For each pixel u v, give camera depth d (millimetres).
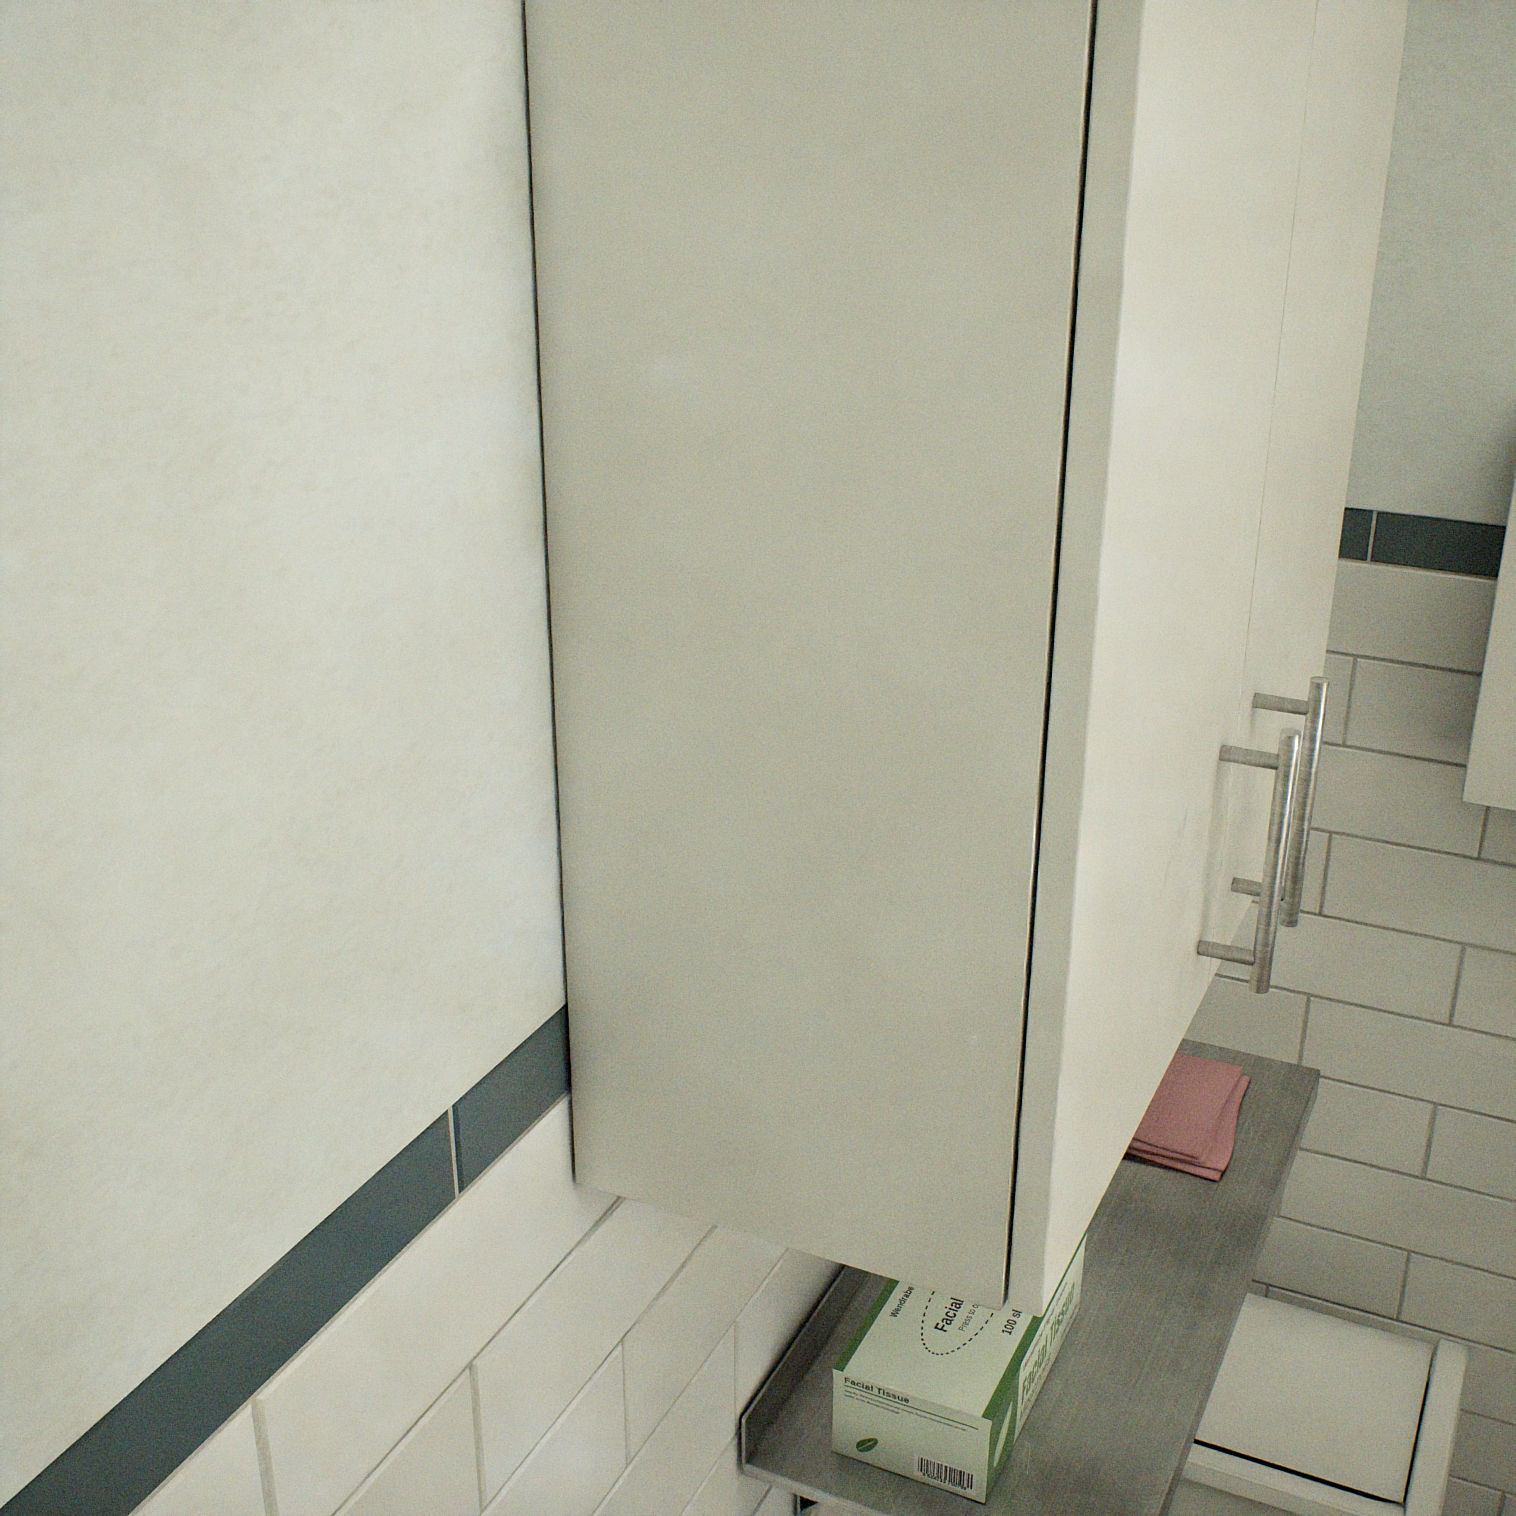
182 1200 696
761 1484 1360
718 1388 1245
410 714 778
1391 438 1797
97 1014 637
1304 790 1145
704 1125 935
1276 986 2061
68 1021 625
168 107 594
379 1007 795
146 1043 663
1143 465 774
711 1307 1208
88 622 602
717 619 825
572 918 924
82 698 605
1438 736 1881
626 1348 1097
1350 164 1130
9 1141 610
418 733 786
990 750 789
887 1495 1274
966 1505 1265
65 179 561
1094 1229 1545
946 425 745
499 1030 892
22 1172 617
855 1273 1458
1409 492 1807
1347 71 1063
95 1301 662
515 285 794
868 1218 911
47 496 577
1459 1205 2057
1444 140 1683
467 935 850
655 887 894
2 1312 620
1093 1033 881
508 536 823
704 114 742
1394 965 1990
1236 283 882
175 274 610
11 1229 617
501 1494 981
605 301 792
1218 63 773
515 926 889
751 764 845
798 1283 1357
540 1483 1020
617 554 836
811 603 801
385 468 733
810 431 772
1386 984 2001
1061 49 673
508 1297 948
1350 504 1836
